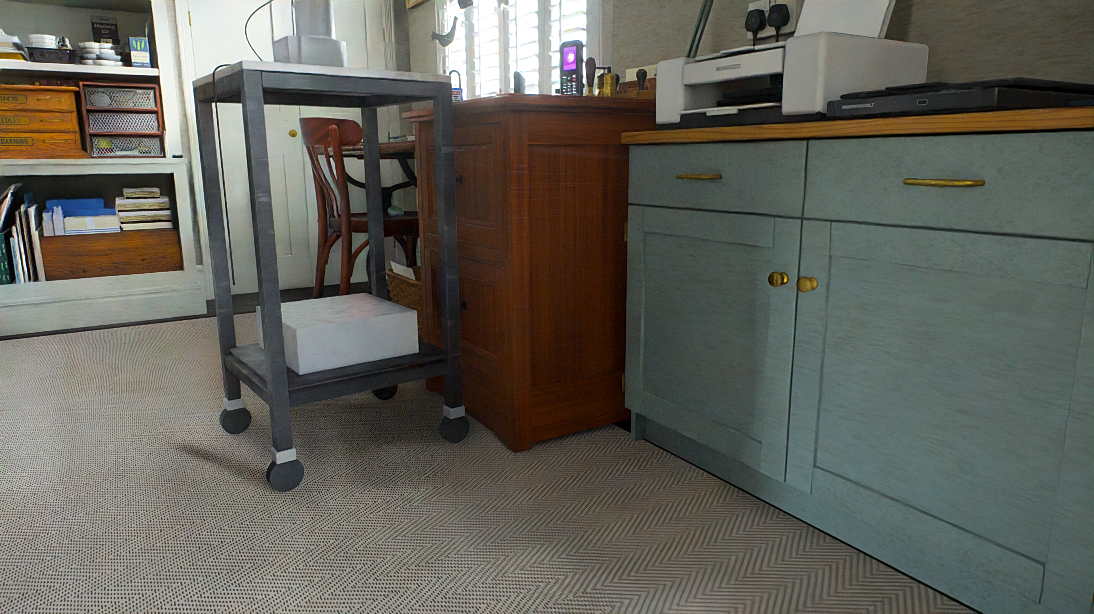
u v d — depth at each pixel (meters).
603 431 1.729
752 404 1.317
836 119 1.102
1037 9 1.251
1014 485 0.934
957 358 0.979
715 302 1.370
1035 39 1.259
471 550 1.208
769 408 1.271
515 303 1.535
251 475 1.504
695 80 1.387
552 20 2.464
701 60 1.417
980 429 0.963
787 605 1.053
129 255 2.958
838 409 1.156
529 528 1.278
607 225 1.640
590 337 1.670
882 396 1.085
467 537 1.250
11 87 2.675
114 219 2.929
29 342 2.633
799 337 1.196
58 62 2.822
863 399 1.114
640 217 1.523
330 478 1.486
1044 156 0.853
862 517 1.130
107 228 2.919
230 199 3.444
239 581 1.125
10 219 3.044
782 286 1.215
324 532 1.271
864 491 1.121
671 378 1.509
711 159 1.325
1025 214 0.878
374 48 3.669
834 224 1.114
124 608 1.059
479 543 1.230
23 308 2.779
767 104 1.226
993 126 0.886
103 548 1.224
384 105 1.726
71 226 2.854
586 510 1.342
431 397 1.986
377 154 1.833
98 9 3.080
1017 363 0.914
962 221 0.944
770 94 1.388
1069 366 0.863
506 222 1.514
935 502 1.031
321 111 3.596
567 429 1.674
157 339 2.661
